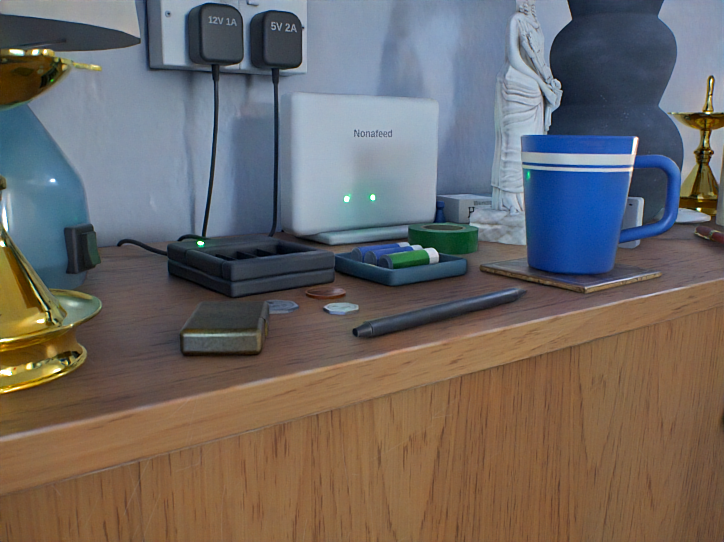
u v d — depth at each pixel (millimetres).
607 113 691
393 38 781
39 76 268
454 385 368
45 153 430
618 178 469
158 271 508
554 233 482
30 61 259
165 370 301
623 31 674
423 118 684
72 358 301
